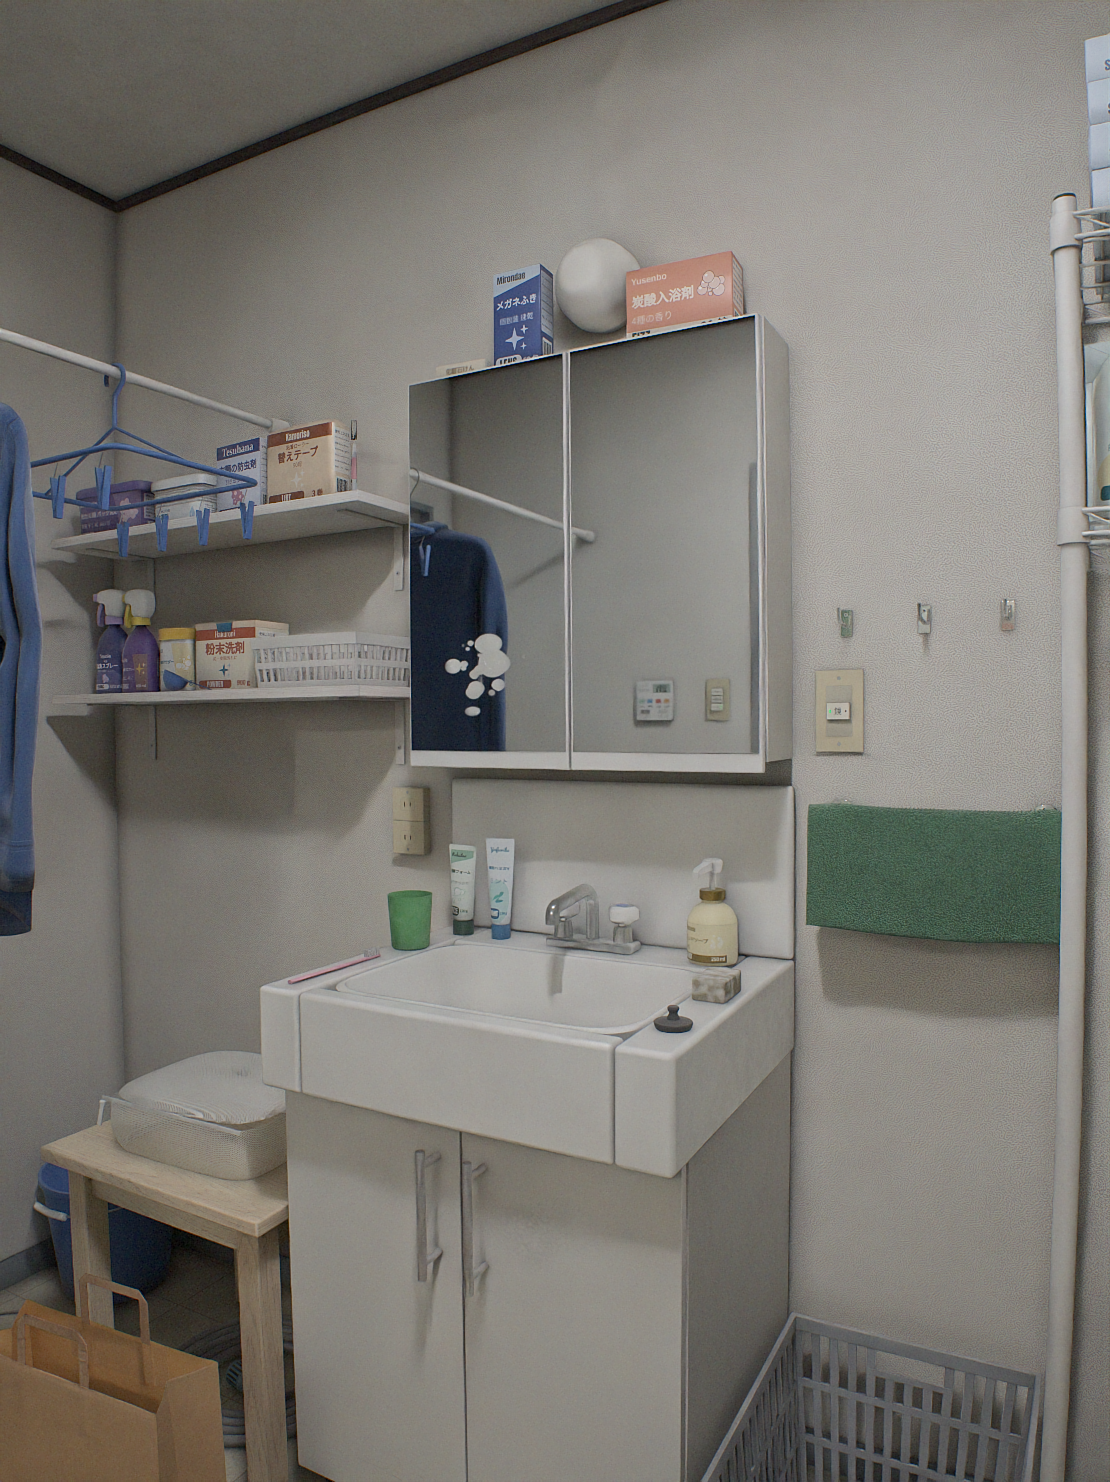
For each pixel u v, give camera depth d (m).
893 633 1.409
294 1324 1.385
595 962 1.489
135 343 2.167
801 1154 1.485
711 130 1.520
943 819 1.310
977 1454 1.309
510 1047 1.152
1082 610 1.034
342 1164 1.334
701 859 1.529
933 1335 1.394
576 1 1.579
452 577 1.589
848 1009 1.449
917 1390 1.406
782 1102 1.445
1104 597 1.278
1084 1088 1.298
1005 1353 1.347
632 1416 1.131
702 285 1.434
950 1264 1.383
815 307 1.451
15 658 1.221
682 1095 1.078
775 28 1.467
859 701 1.427
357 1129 1.319
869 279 1.412
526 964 1.546
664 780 1.582
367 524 1.814
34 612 1.214
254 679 1.811
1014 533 1.329
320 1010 1.291
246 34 1.641
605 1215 1.143
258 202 1.983
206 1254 2.108
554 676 1.503
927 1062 1.396
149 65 1.713
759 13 1.478
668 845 1.555
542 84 1.663
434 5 1.584
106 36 1.629
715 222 1.521
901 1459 1.355
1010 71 1.311
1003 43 1.314
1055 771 1.311
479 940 1.625
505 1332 1.213
